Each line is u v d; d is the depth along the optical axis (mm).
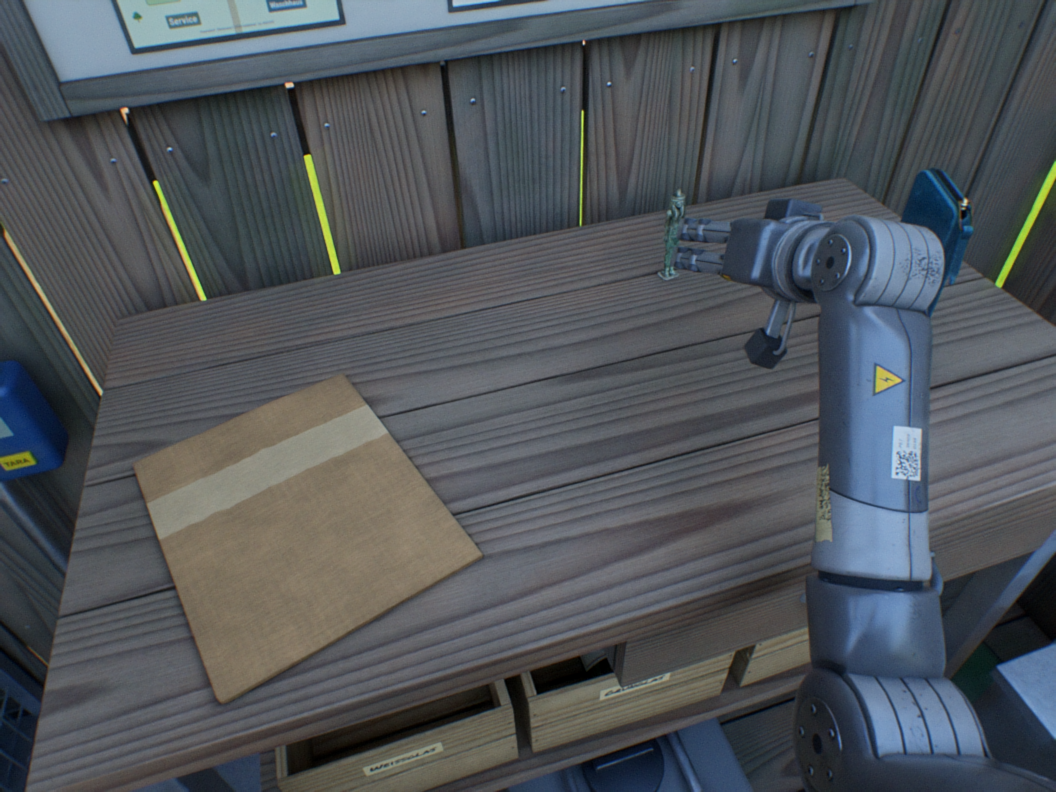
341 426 679
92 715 486
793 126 979
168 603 550
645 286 836
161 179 784
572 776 1012
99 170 758
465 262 891
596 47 828
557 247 907
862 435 445
